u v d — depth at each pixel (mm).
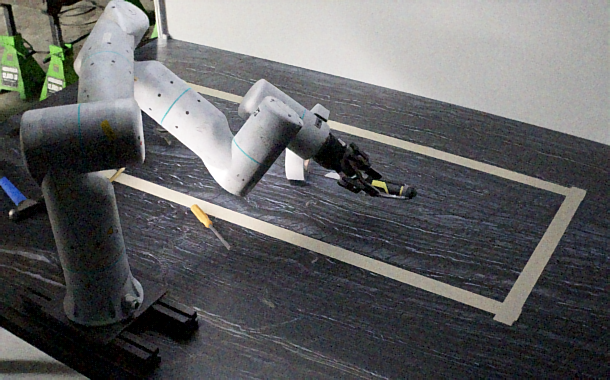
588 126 2023
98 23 1550
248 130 1573
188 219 1780
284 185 1889
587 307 1483
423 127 2116
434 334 1441
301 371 1374
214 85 2378
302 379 1357
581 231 1694
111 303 1413
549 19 1932
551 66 1997
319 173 1930
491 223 1732
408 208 1792
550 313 1474
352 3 2243
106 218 1327
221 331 1466
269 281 1587
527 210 1770
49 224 1779
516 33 2006
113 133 1226
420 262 1623
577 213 1754
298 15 2373
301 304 1525
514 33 2009
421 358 1390
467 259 1626
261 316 1499
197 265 1637
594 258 1612
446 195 1832
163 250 1684
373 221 1753
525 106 2102
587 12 1864
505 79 2095
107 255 1360
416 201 1815
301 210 1797
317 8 2321
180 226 1758
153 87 1579
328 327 1468
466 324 1460
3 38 4184
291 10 2378
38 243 1717
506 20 2002
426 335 1439
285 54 2482
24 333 1497
